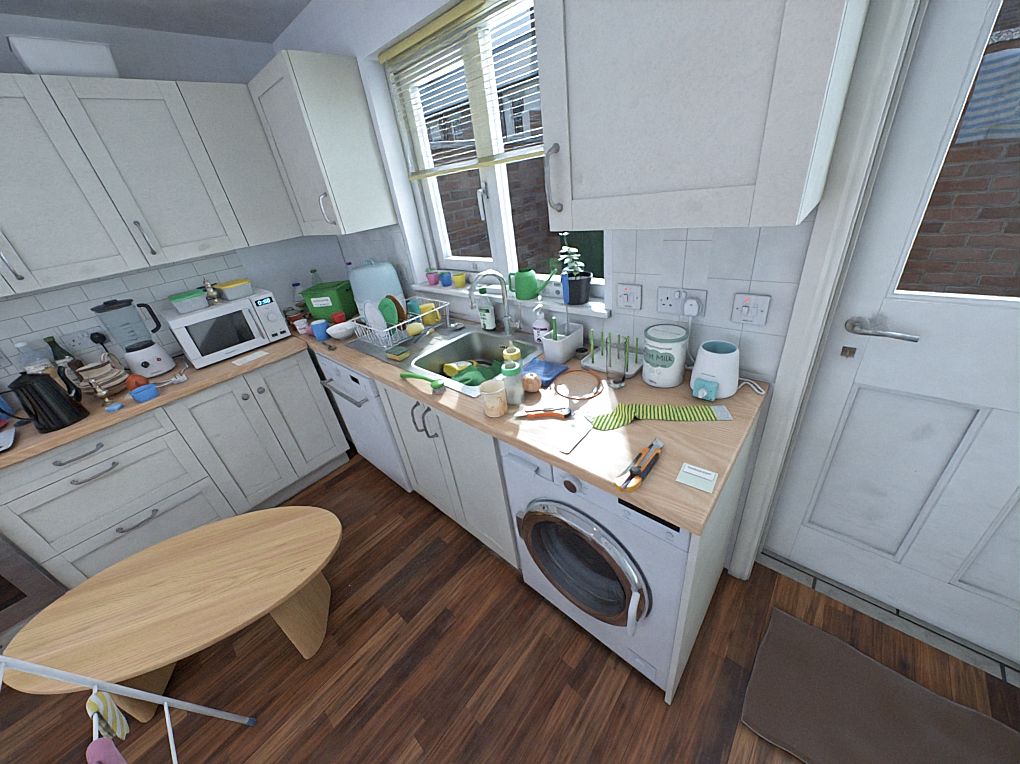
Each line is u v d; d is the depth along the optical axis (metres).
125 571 1.367
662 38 0.634
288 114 1.653
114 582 1.329
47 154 1.403
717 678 1.190
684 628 0.942
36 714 1.362
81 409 1.502
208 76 1.906
